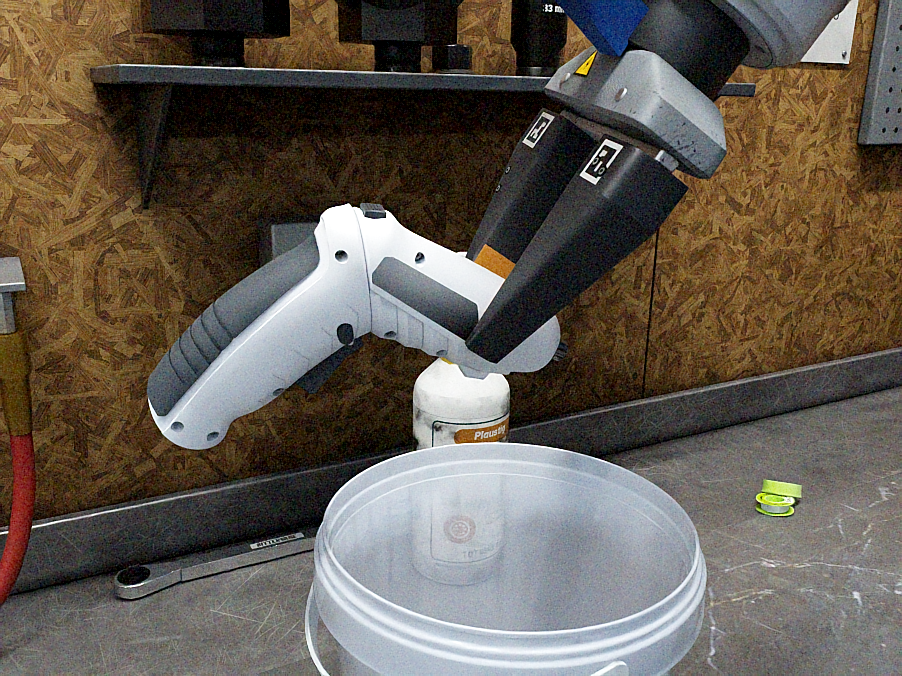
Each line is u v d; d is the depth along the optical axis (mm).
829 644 655
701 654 640
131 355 713
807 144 1047
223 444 775
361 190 775
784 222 1064
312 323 354
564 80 392
